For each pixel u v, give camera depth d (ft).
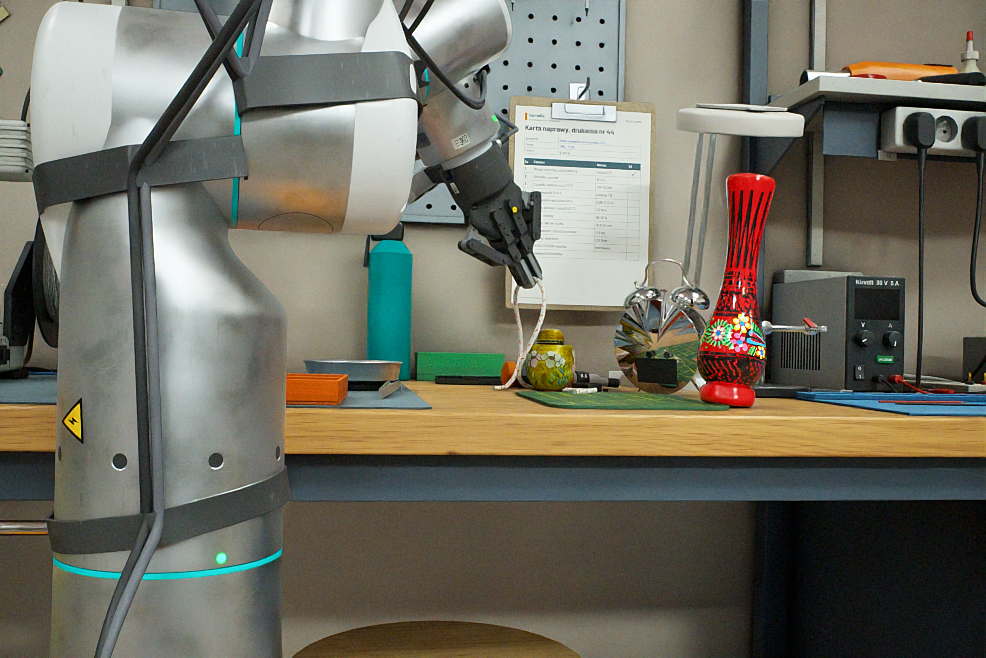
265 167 1.685
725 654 5.106
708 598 5.095
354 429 2.627
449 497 2.777
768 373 5.150
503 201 3.695
